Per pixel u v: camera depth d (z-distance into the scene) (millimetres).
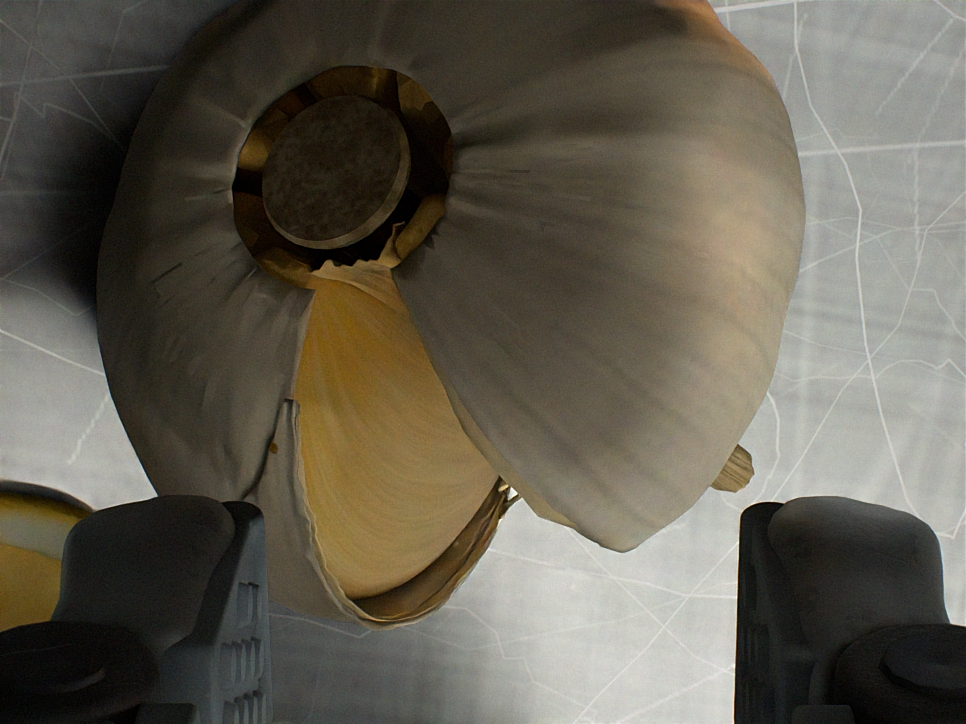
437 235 204
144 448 218
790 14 261
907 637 166
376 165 206
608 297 200
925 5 265
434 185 225
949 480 272
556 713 263
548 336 200
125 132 244
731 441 210
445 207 205
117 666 164
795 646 168
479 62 208
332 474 213
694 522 265
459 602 259
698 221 203
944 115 267
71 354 246
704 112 206
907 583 176
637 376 200
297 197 208
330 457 213
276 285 208
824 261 265
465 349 202
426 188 225
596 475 202
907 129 266
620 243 201
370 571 221
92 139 244
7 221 242
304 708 256
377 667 258
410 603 226
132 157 220
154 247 213
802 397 267
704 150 204
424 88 209
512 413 201
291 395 206
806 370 266
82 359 246
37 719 159
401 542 224
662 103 205
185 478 214
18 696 161
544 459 201
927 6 265
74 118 243
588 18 209
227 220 211
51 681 162
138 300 214
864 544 178
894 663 163
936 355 270
